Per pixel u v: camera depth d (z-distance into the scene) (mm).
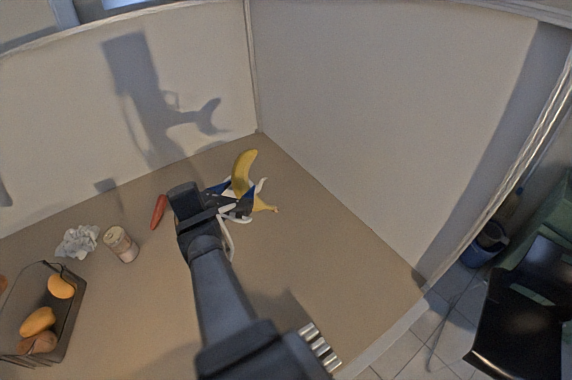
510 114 294
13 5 524
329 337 503
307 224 769
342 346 485
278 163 1020
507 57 266
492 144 337
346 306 560
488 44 281
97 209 828
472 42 300
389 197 617
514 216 1350
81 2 1038
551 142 975
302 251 693
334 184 835
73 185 809
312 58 659
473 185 395
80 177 814
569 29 184
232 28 869
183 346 481
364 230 741
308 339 482
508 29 247
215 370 119
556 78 220
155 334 496
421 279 598
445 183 450
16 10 540
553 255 716
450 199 452
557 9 177
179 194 365
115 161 879
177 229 364
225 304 179
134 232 745
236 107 1087
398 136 515
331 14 523
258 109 1144
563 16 177
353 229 747
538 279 770
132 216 802
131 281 605
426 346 1122
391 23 406
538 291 807
